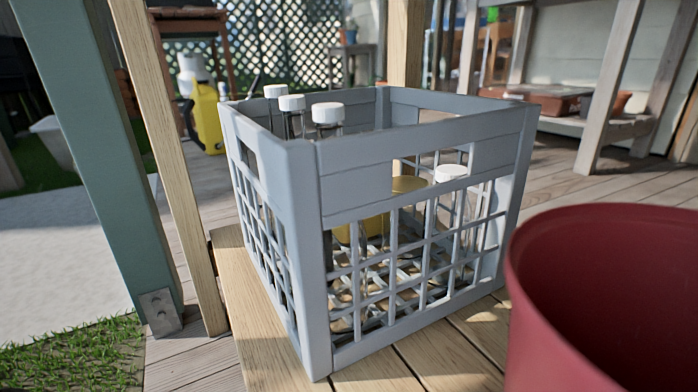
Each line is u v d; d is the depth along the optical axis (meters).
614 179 1.475
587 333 0.322
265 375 0.390
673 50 1.514
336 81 4.915
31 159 2.144
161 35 2.334
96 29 0.541
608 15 1.770
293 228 0.290
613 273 0.298
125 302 0.869
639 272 0.291
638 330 0.306
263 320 0.470
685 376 0.291
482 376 0.378
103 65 0.536
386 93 0.634
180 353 0.717
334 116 0.328
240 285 0.543
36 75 3.009
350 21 4.104
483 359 0.398
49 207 1.454
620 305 0.305
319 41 4.212
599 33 1.829
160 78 0.526
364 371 0.390
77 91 0.532
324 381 0.380
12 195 1.569
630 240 0.285
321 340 0.357
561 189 1.401
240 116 0.400
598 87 1.403
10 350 0.746
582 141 1.507
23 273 1.008
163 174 0.579
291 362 0.405
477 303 0.483
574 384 0.161
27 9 0.474
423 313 0.432
